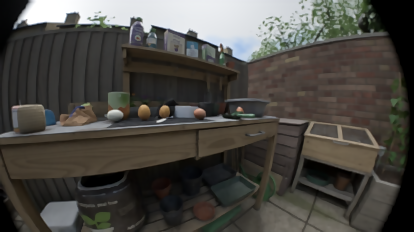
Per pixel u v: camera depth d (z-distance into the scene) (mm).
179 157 322
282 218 644
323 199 691
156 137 278
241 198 680
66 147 165
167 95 816
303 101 1155
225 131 397
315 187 728
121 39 575
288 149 880
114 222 330
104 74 568
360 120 585
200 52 903
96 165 206
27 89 280
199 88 952
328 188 658
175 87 833
